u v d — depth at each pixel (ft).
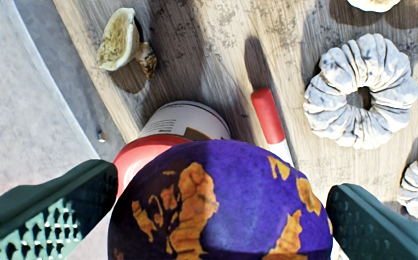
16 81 0.681
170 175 0.258
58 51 0.805
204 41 0.812
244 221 0.237
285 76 0.834
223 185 0.247
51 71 0.766
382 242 0.188
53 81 0.772
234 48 0.811
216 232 0.235
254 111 0.915
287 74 0.829
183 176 0.252
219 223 0.236
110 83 0.936
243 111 0.922
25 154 0.675
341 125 0.799
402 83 0.717
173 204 0.245
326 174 1.013
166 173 0.259
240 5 0.740
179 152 0.273
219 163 0.257
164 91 0.924
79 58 0.898
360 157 0.949
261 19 0.752
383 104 0.754
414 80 0.726
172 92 0.922
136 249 0.249
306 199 0.257
